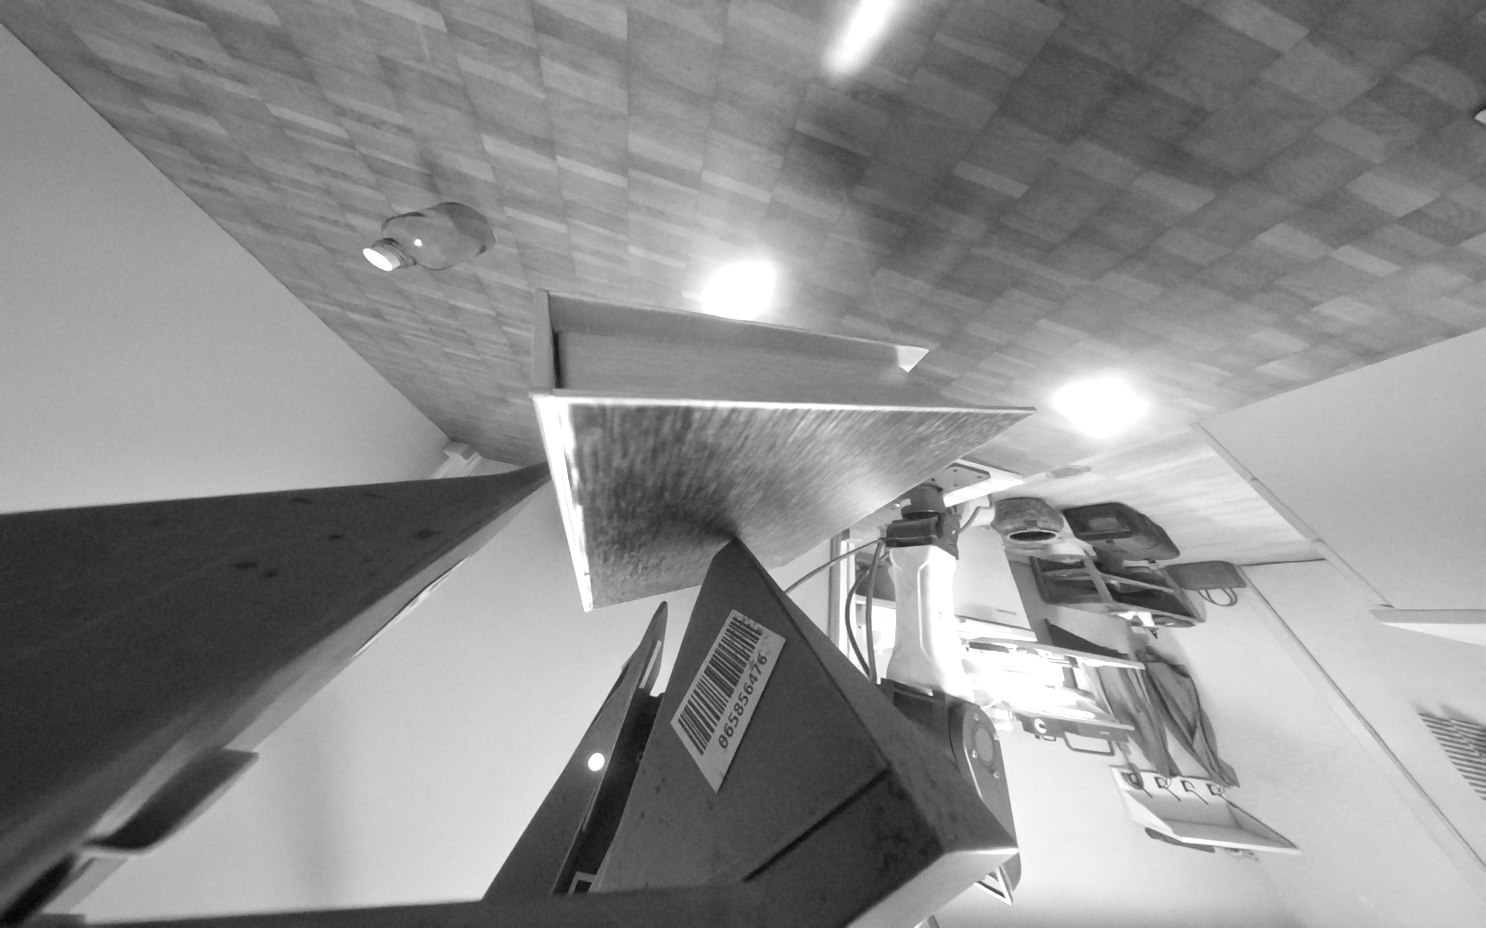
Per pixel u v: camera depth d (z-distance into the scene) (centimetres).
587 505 5.9
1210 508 156.0
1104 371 30.2
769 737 5.5
